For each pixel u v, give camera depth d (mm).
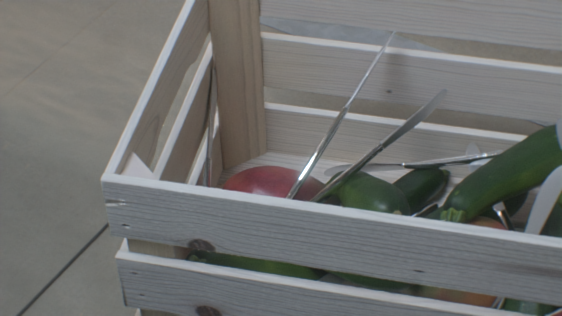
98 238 1227
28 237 1232
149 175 921
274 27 1473
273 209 881
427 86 1168
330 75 1187
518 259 858
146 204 912
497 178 1081
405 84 1173
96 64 1434
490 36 1106
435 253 874
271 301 963
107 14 1505
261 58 1190
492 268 872
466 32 1109
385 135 1229
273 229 898
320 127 1242
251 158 1278
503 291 887
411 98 1184
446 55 1142
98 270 1196
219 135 1232
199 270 956
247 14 1141
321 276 1104
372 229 872
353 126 1230
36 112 1374
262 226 898
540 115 1161
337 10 1126
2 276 1194
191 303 990
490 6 1082
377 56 1124
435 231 857
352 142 1247
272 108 1239
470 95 1163
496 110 1169
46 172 1301
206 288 970
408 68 1157
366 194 1057
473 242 856
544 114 1159
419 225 858
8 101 1390
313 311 959
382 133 1228
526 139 1129
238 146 1256
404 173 1256
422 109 1153
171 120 1356
